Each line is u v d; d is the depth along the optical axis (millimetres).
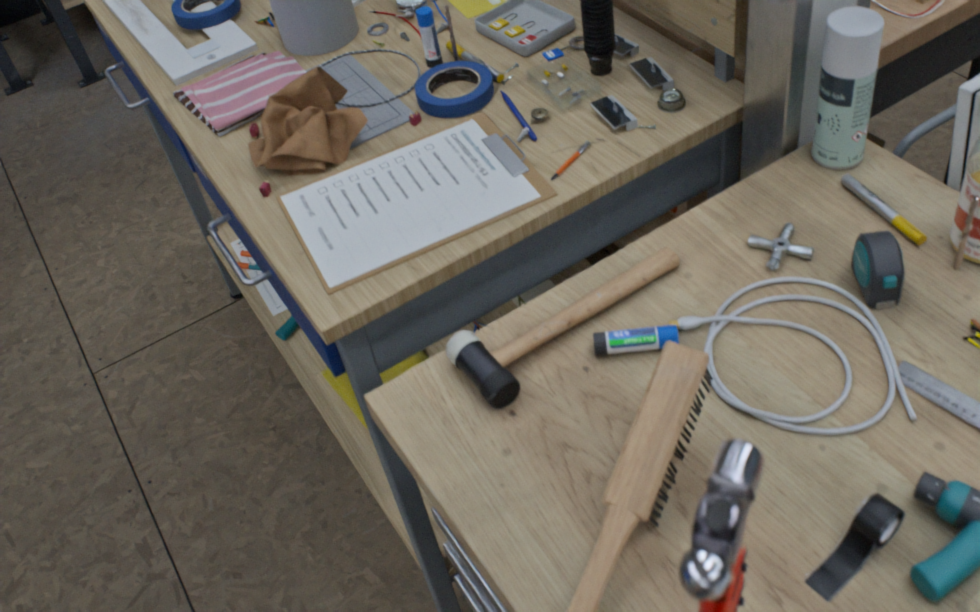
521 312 1153
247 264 2230
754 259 1169
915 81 1637
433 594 1662
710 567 547
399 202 1290
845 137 1228
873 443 967
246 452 2141
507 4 1603
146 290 2564
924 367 1025
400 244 1230
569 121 1380
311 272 1218
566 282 1179
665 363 933
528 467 996
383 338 1243
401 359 1284
